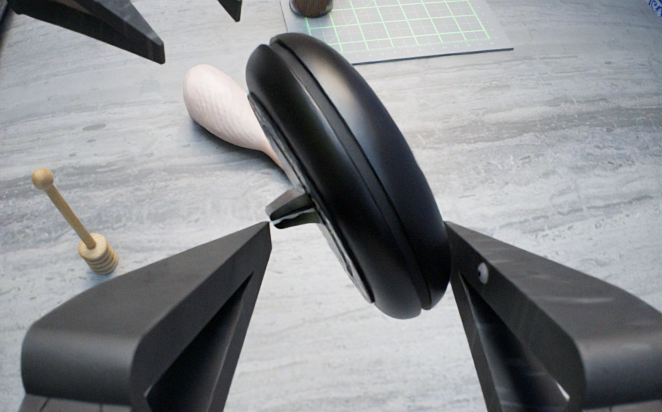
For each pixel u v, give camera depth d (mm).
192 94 399
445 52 493
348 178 103
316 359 334
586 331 74
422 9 525
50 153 406
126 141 417
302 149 107
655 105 483
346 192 104
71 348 73
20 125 421
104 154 409
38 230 369
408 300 119
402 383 329
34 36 483
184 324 90
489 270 107
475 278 117
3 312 334
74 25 145
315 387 324
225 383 115
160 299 88
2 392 304
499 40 508
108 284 93
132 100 440
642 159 443
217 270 105
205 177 403
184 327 90
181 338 89
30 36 483
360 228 106
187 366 112
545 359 82
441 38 503
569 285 92
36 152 406
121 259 362
